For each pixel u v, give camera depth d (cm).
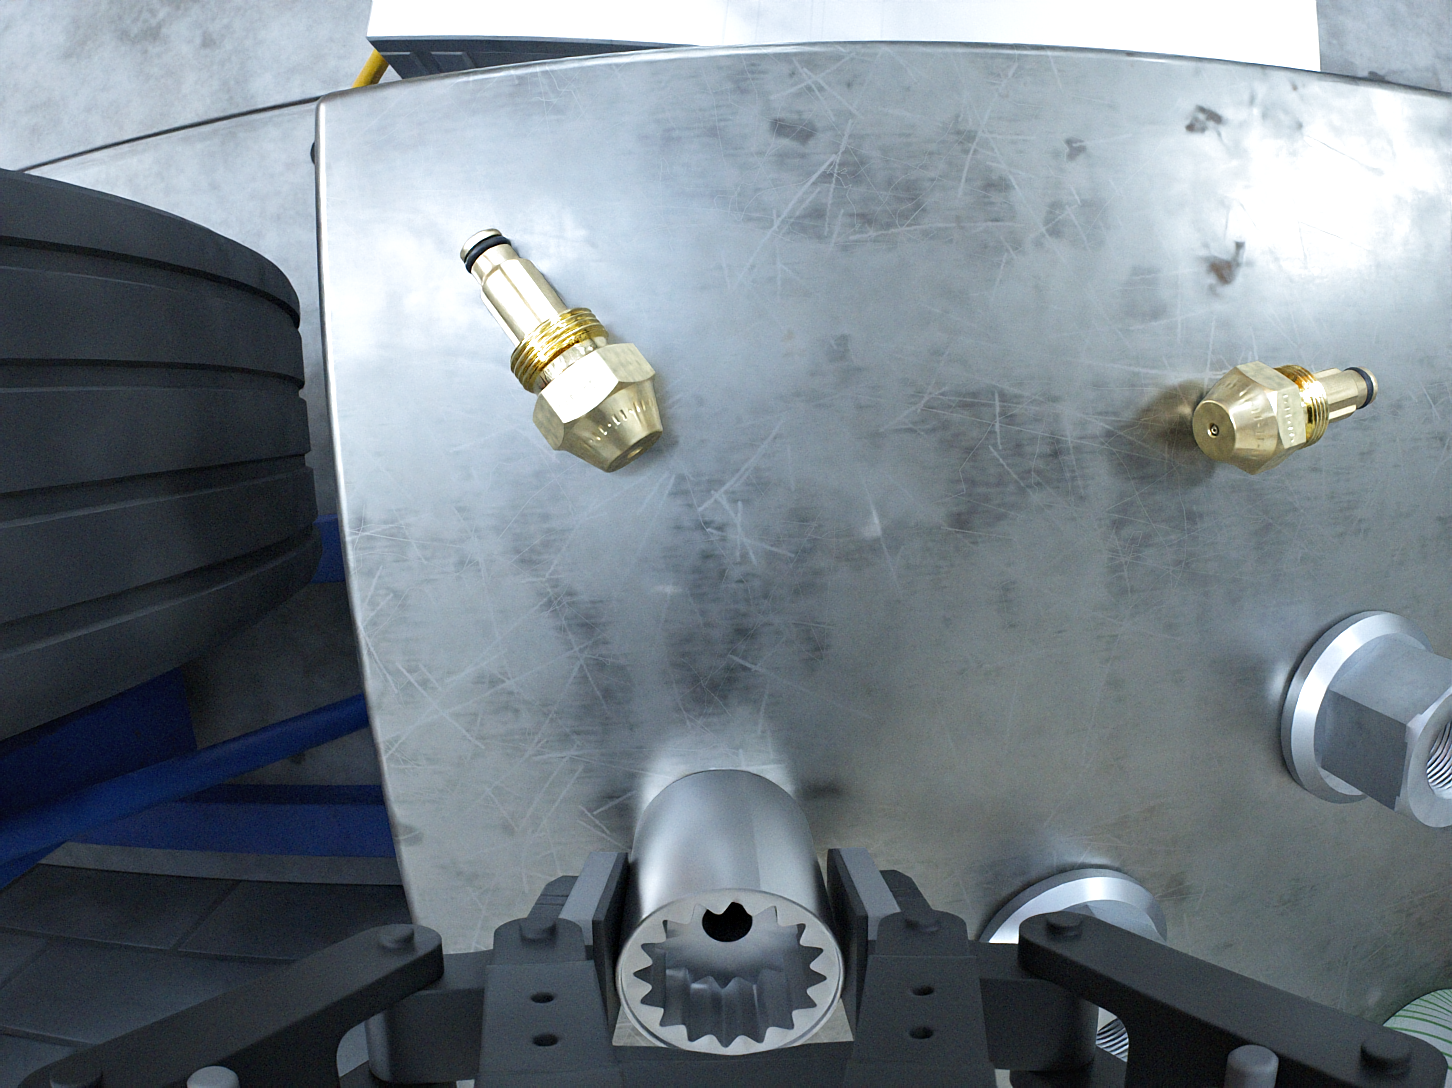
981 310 15.6
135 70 96.6
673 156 15.1
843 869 13.5
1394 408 16.2
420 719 16.0
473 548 15.7
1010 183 15.4
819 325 15.5
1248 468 14.9
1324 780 16.1
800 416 15.7
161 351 36.0
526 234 15.1
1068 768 16.6
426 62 34.3
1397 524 16.5
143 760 86.9
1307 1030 6.5
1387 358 16.1
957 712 16.4
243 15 96.8
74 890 100.4
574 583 15.8
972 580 16.1
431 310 15.2
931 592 16.1
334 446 15.4
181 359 37.7
